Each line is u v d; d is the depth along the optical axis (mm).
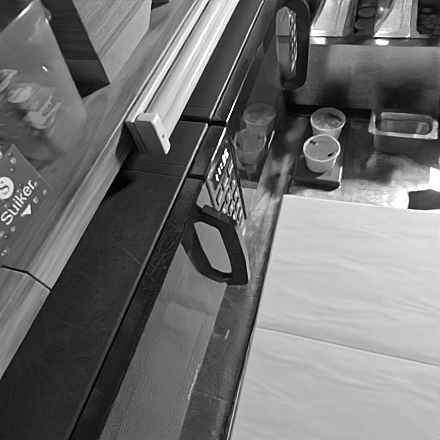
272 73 788
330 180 1071
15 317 361
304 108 1286
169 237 465
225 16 650
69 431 359
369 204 1034
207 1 628
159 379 472
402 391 761
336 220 1004
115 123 472
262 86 725
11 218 377
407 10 1079
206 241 558
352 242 961
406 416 736
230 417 799
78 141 464
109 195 518
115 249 466
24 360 405
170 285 455
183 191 503
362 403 760
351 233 976
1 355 353
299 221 1021
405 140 1046
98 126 474
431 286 867
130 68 534
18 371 399
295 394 789
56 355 402
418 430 720
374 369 791
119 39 497
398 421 734
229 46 670
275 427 762
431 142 1118
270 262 967
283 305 899
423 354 792
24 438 361
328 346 831
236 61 646
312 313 877
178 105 536
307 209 1039
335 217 1010
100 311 422
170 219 480
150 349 430
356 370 796
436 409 734
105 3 458
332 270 928
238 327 904
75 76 522
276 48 785
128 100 494
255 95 686
